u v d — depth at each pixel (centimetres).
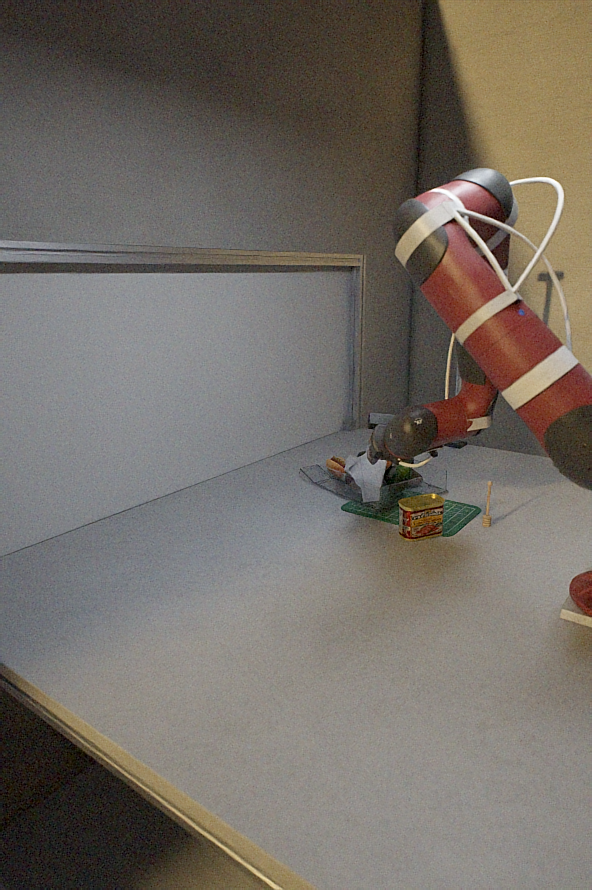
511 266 246.8
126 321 142.9
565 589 112.3
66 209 135.0
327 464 176.0
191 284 157.3
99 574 119.2
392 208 248.9
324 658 92.6
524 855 61.1
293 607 106.9
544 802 67.2
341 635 98.5
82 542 133.6
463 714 80.7
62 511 137.1
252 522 143.7
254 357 181.9
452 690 85.3
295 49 186.8
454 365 270.9
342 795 68.2
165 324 152.5
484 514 140.8
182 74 154.4
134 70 143.2
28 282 122.3
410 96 246.2
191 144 160.3
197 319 160.9
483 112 240.3
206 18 157.6
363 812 66.1
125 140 144.2
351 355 224.2
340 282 212.4
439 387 277.6
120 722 79.6
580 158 223.6
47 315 126.7
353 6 206.6
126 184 146.3
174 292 153.1
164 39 148.4
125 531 139.2
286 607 106.9
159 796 74.6
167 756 74.0
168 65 150.6
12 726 144.9
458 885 58.1
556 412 80.3
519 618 103.0
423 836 63.2
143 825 132.4
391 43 228.9
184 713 81.2
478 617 103.4
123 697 84.4
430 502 133.0
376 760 73.1
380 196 240.0
